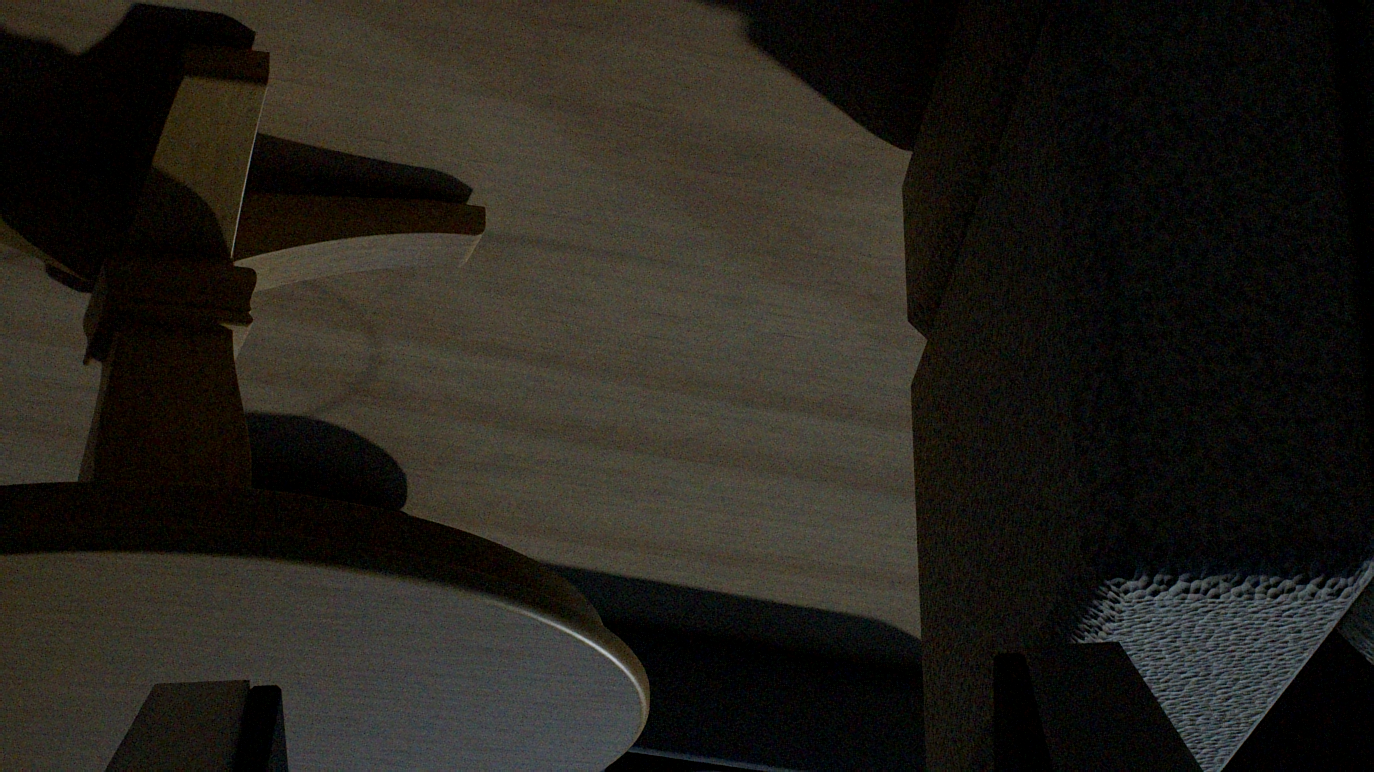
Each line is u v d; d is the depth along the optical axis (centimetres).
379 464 51.7
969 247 37.3
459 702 39.9
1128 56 32.4
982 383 36.4
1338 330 31.6
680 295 46.3
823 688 59.7
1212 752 35.4
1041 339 33.1
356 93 40.8
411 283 45.8
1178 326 31.4
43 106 40.9
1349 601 31.3
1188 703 33.8
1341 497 31.0
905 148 42.4
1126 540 30.7
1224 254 31.7
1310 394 31.3
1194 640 32.0
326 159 42.4
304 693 39.5
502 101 41.0
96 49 39.6
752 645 59.9
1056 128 32.5
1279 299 31.6
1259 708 34.0
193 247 41.7
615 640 38.6
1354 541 30.9
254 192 43.2
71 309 46.3
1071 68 32.6
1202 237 31.8
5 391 48.9
